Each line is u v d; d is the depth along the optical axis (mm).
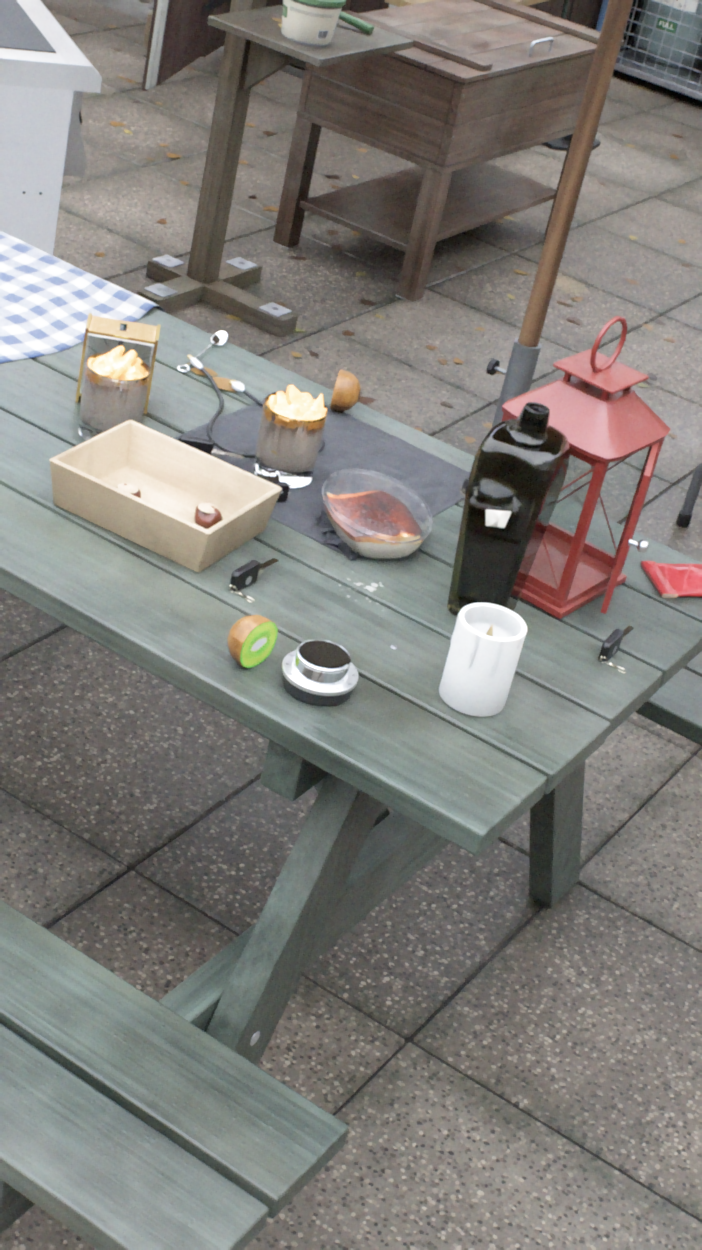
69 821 2841
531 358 3748
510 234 5624
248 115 6124
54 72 3603
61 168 3716
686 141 6950
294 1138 1798
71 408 2369
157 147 5657
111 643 1961
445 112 4730
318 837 1958
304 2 4084
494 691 1932
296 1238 2253
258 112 6175
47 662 3193
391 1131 2432
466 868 2938
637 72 7481
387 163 5981
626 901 2949
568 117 5300
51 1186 1691
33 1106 1767
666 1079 2619
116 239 4940
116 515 2103
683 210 6193
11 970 1916
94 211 5085
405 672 1992
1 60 3552
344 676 1907
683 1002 2767
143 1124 1775
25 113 3627
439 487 2384
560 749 1925
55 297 2657
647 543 2097
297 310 4770
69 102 3647
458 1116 2479
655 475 4350
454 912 2840
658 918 2928
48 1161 1715
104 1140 1749
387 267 5170
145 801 2920
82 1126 1758
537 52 5042
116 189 5269
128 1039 1866
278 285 4891
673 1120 2553
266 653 1947
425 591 2150
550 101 5152
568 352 4899
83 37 6519
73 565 2043
